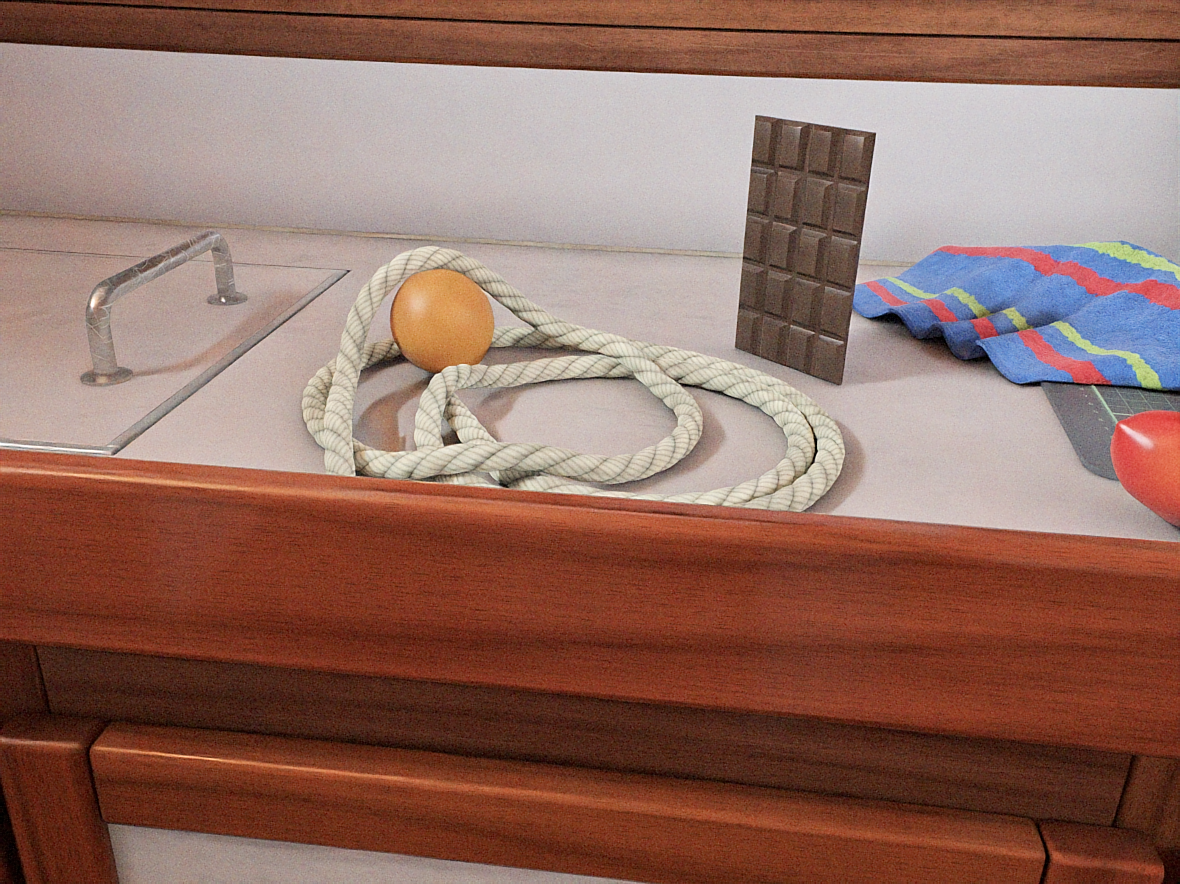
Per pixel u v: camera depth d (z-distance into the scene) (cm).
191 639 35.4
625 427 46.8
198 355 53.7
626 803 36.6
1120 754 35.5
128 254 71.1
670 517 31.8
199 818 39.1
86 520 34.0
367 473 41.0
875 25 69.3
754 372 50.3
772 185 52.1
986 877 35.7
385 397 49.2
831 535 31.2
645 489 41.3
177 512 33.4
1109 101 68.2
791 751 37.1
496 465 39.0
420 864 39.4
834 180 49.2
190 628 35.3
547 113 72.7
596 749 38.2
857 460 44.2
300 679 38.5
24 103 77.0
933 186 71.6
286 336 56.8
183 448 43.6
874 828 35.8
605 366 51.5
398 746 39.2
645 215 74.7
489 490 32.9
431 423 43.3
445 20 72.9
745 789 37.2
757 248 53.5
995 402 50.7
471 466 39.0
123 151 77.5
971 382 53.1
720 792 37.1
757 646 32.8
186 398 48.8
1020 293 61.0
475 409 48.2
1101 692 32.0
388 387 50.4
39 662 39.7
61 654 39.4
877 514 39.9
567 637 33.6
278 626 34.8
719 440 45.8
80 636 36.0
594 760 38.4
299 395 49.2
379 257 72.3
